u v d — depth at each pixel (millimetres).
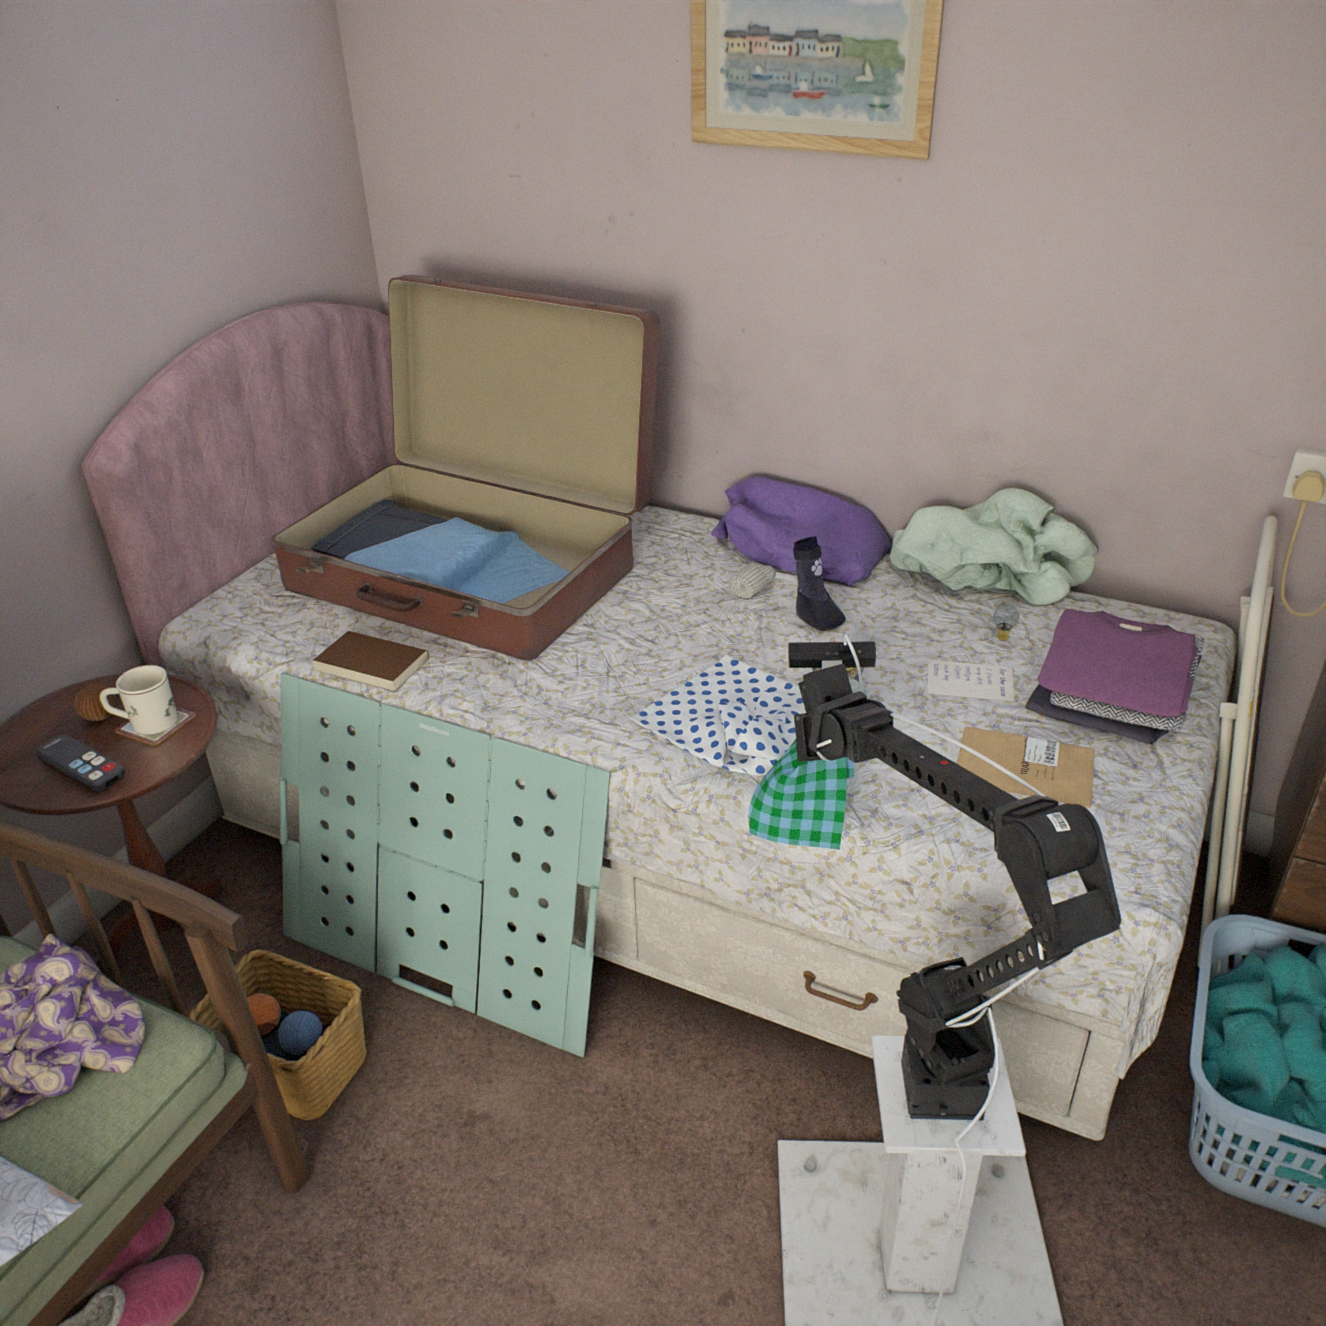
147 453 2255
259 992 2219
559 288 2625
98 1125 1591
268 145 2436
